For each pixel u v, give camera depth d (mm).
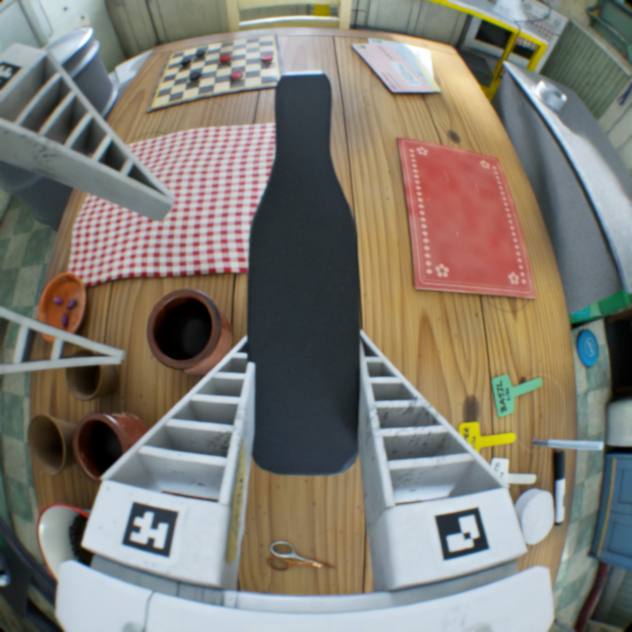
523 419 374
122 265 417
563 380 390
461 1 853
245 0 627
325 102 121
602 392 1118
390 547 61
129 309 402
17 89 52
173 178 459
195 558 54
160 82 547
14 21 423
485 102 561
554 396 383
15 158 67
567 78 1295
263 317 119
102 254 423
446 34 1507
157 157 476
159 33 1421
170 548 54
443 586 54
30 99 66
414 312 412
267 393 117
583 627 598
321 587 308
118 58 1420
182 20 1367
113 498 62
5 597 174
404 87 538
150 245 427
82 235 427
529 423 372
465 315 413
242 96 526
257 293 120
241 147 481
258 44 591
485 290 419
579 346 1164
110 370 352
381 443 88
